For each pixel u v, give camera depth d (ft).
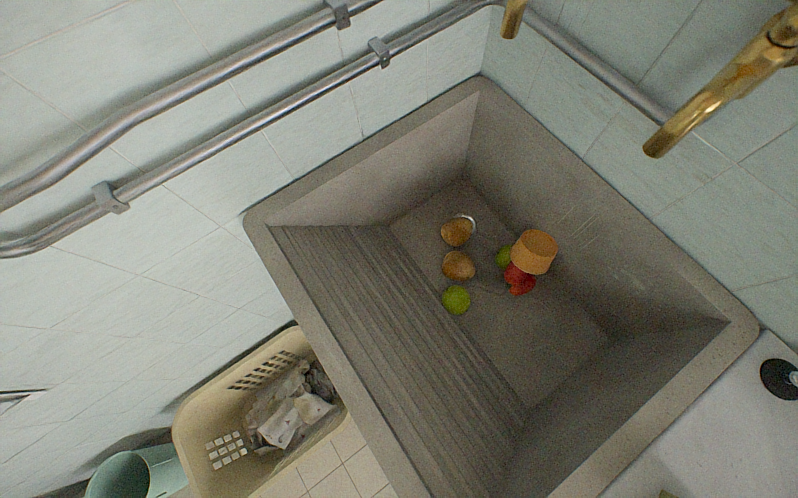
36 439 2.298
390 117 1.896
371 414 1.369
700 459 1.268
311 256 1.836
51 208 1.167
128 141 1.148
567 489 1.250
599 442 1.325
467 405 1.799
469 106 2.067
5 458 2.247
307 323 1.516
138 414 3.019
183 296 2.036
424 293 2.332
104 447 3.140
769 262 1.296
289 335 3.432
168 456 3.392
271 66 1.247
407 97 1.851
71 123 1.010
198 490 2.921
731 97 0.824
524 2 1.096
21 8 0.778
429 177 2.503
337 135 1.750
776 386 1.328
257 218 1.726
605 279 2.017
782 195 1.137
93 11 0.853
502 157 2.194
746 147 1.145
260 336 3.336
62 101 0.957
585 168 1.760
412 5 1.409
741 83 0.813
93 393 2.278
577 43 1.381
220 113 1.269
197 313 2.284
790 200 1.126
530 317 2.422
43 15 0.807
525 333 2.382
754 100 1.055
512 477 1.555
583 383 1.975
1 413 1.670
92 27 0.875
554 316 2.418
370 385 1.485
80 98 0.976
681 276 1.537
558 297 2.468
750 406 1.327
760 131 1.088
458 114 2.062
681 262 1.553
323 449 3.778
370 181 2.049
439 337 2.077
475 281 2.537
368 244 2.329
